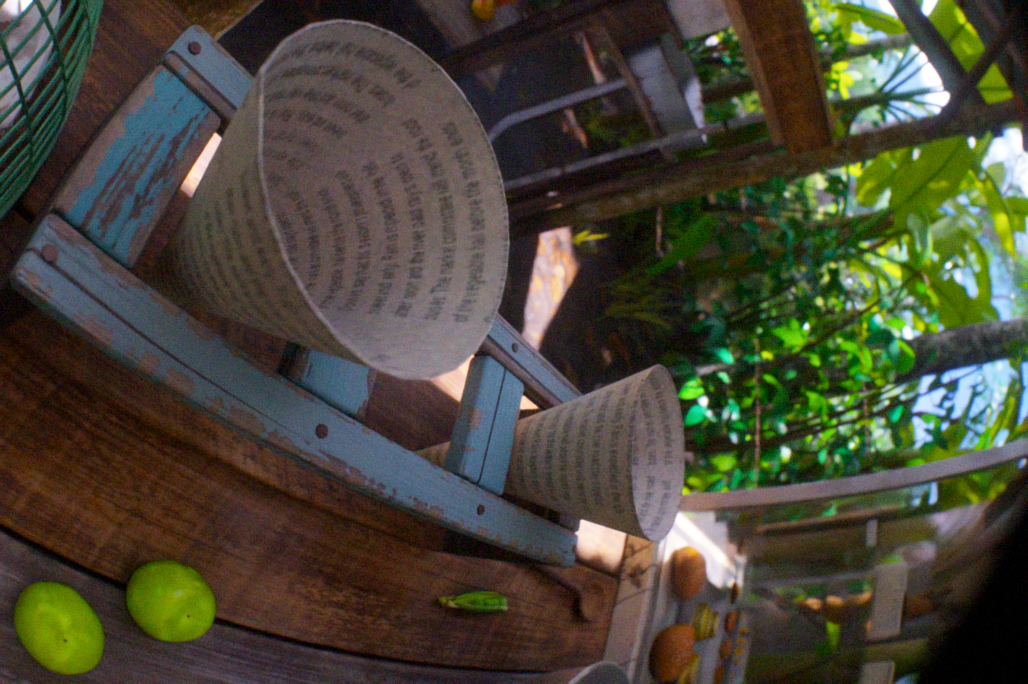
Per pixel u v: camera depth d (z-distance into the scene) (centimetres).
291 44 11.2
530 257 231.1
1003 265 1430.9
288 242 18.8
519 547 24.5
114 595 18.3
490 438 24.3
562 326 243.0
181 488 22.6
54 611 13.8
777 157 154.6
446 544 32.8
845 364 232.7
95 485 19.3
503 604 37.4
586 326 258.0
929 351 201.3
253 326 14.4
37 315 17.7
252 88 10.4
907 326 163.8
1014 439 266.4
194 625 18.0
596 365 254.8
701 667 70.4
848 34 488.5
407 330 15.1
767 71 132.6
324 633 26.4
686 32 141.4
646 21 141.8
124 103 14.1
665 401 27.1
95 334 12.2
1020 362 143.2
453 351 13.9
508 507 24.3
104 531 19.0
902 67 265.9
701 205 302.4
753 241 261.4
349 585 28.7
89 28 17.1
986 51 90.6
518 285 220.0
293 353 17.5
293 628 25.0
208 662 20.6
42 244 11.3
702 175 170.4
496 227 16.2
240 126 10.9
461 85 214.8
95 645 14.5
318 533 28.1
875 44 336.1
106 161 13.1
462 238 16.5
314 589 26.8
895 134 128.8
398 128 16.4
